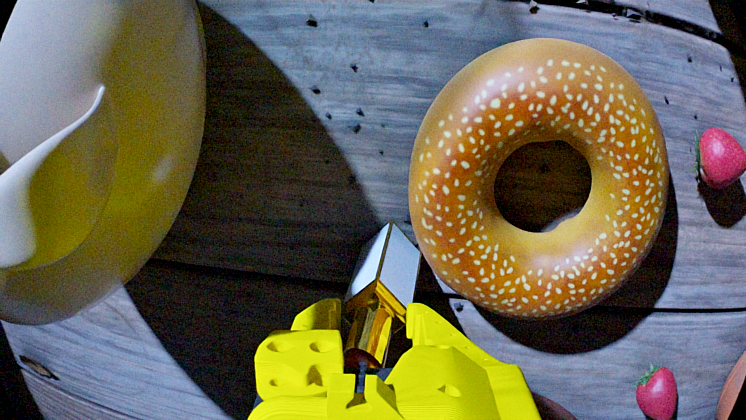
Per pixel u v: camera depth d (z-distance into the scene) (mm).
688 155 204
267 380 117
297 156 235
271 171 240
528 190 224
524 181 222
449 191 190
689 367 247
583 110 173
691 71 189
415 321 184
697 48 184
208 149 240
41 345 331
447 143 186
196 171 246
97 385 332
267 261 260
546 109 174
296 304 268
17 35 105
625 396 261
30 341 334
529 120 177
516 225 231
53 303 141
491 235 202
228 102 230
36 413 384
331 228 247
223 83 226
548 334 252
